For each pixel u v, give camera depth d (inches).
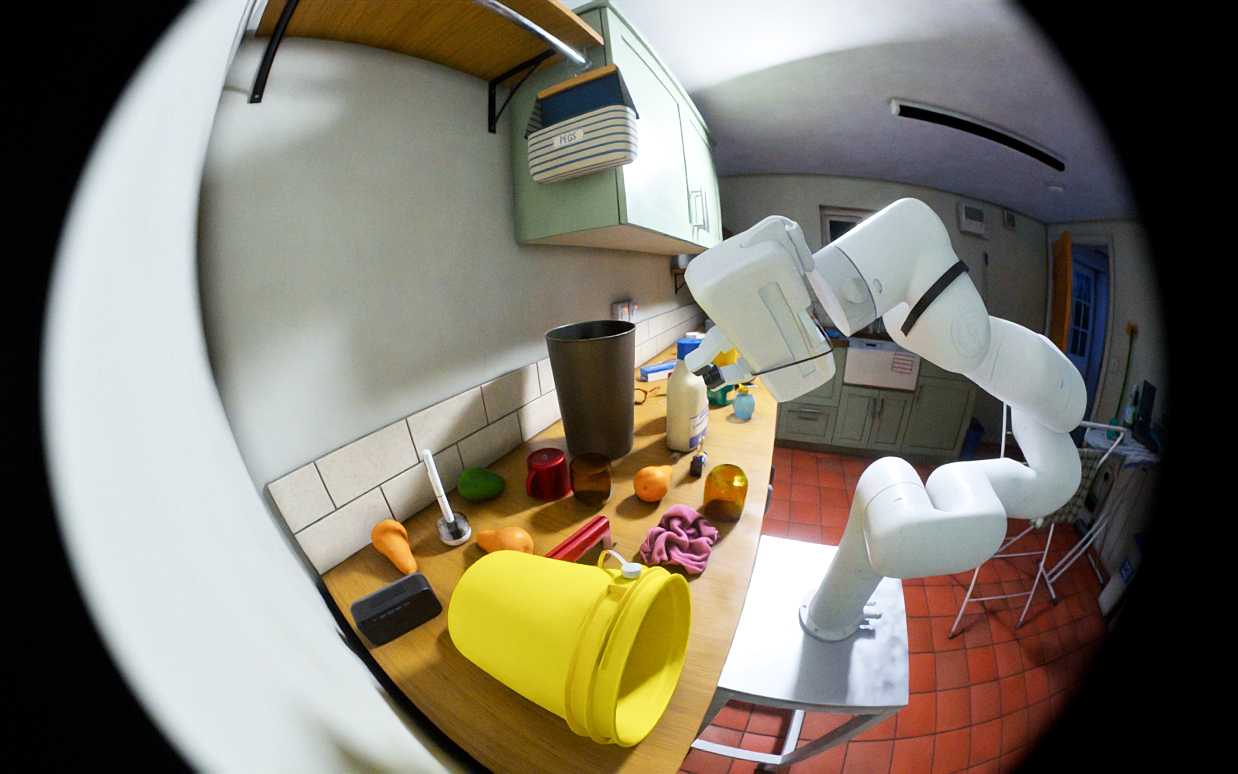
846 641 12.86
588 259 41.59
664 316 67.99
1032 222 32.21
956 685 12.92
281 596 5.66
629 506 23.31
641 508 22.98
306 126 10.37
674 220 34.14
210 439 5.67
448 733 7.36
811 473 76.88
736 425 34.12
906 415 66.89
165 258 2.63
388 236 18.62
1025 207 29.71
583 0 18.79
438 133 19.59
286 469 13.60
